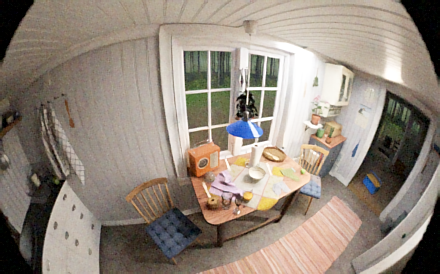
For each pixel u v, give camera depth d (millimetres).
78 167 773
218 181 1191
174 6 427
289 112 1427
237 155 1547
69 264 310
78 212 851
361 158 1493
